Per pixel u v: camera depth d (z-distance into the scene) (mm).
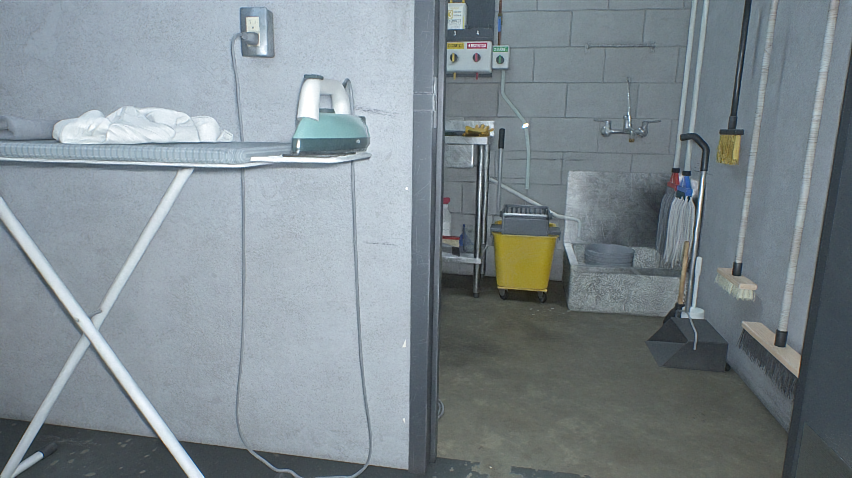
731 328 2298
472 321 2764
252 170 1463
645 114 3261
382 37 1336
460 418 1834
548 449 1665
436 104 1375
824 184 1643
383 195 1412
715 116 2635
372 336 1493
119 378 1228
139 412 1681
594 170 3374
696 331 2218
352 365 1520
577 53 3264
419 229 1399
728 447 1693
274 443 1615
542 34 3279
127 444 1652
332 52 1365
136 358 1645
